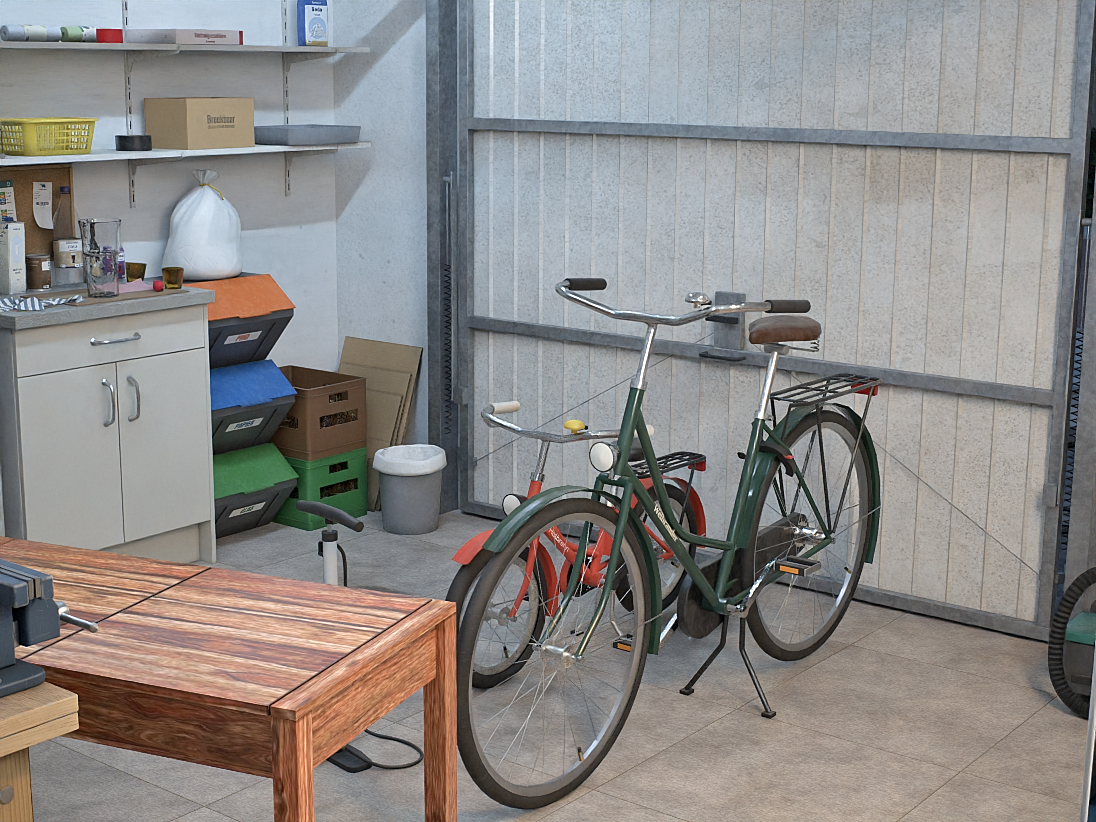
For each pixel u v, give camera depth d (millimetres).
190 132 5345
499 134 5685
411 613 2601
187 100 5317
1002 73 4543
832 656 4594
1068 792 3728
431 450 5872
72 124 5010
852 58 4817
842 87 4852
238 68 5788
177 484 5229
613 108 5372
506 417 5870
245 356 5644
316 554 5513
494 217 5758
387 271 6142
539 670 4470
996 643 4706
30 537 4811
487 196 5762
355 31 6050
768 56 4988
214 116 5420
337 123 6181
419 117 5922
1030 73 4493
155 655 2399
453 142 5799
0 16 5012
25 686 1889
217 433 5511
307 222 6153
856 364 4955
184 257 5438
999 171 4594
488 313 5845
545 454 4372
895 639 4735
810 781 3782
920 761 3895
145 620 2550
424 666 2598
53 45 4866
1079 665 4228
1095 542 4553
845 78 4841
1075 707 4146
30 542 2959
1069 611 4154
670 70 5213
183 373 5188
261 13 5836
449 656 2646
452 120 5780
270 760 2251
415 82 5908
